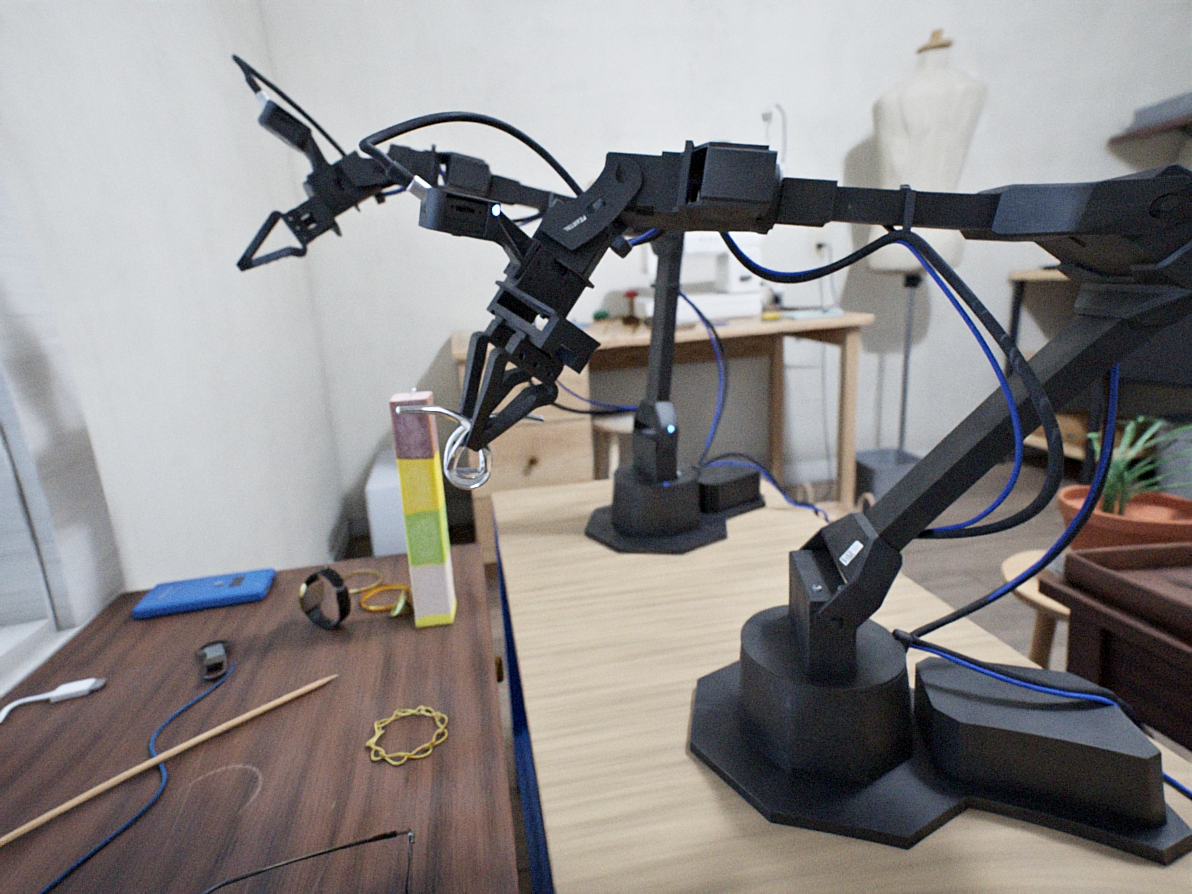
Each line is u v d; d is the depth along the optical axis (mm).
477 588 853
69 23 1079
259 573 902
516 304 555
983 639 702
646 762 557
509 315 508
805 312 2270
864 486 2384
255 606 849
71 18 1089
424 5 2292
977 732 507
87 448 883
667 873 462
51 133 962
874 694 505
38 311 829
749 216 460
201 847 510
